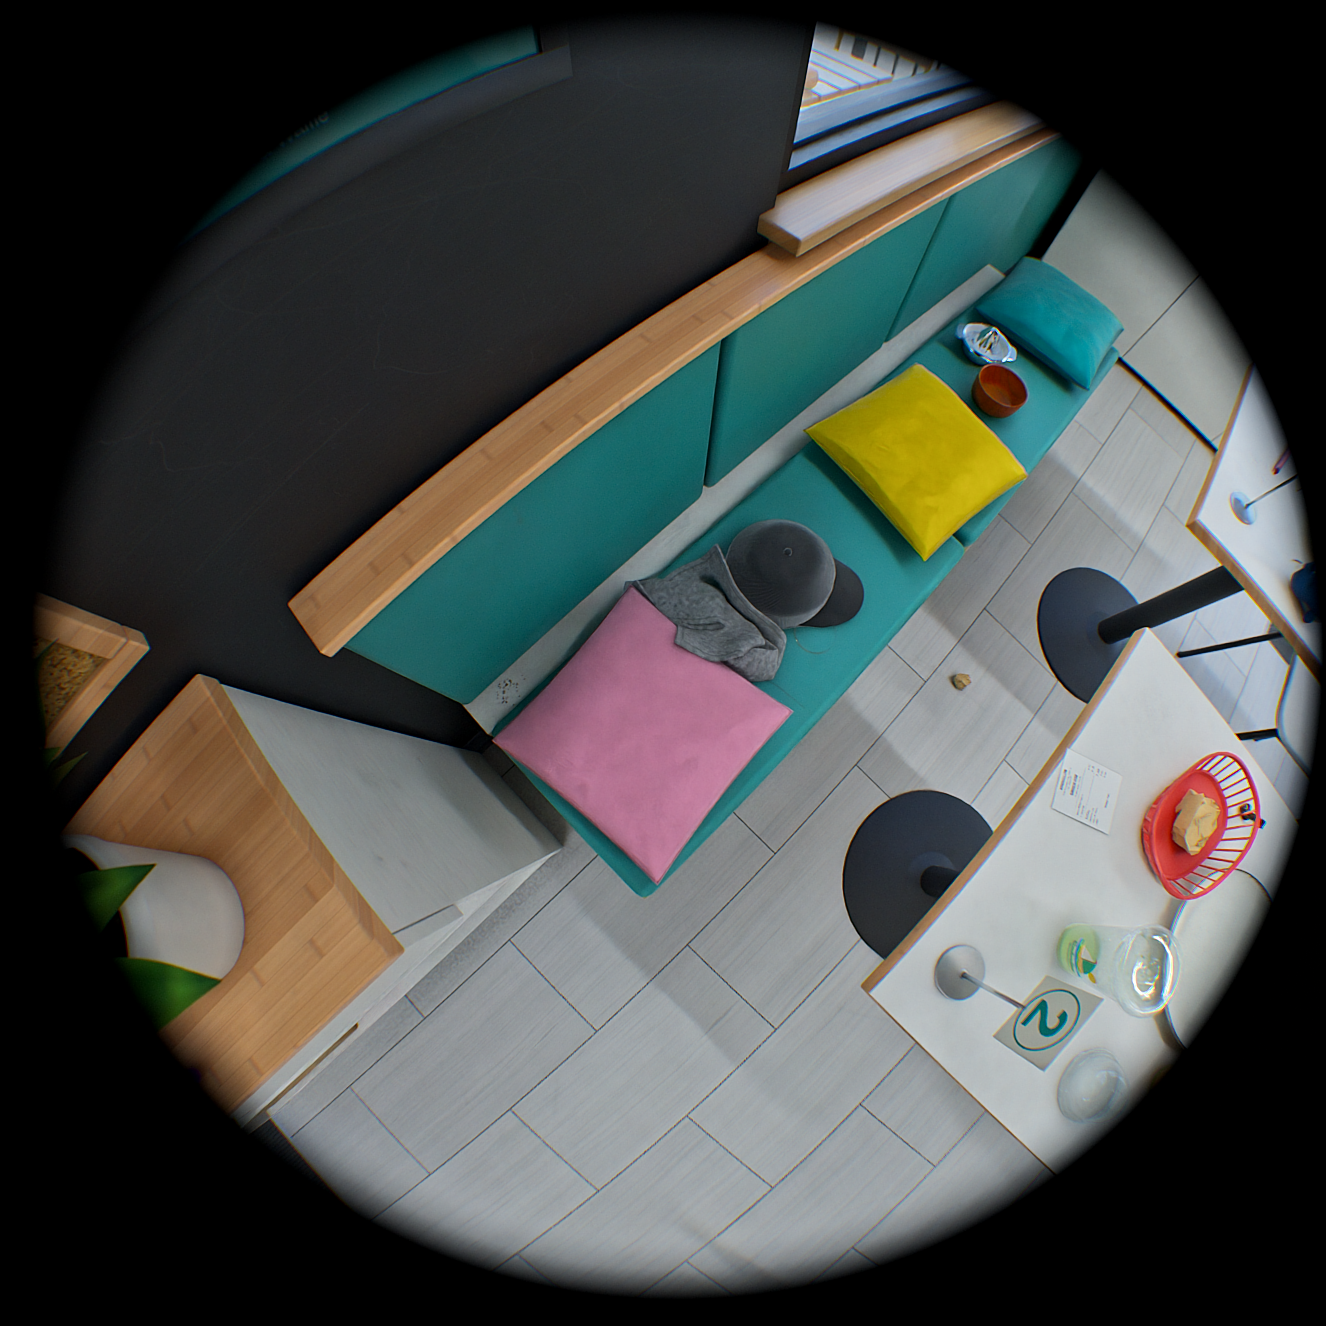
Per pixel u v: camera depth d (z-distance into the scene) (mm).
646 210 468
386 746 787
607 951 1200
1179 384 1587
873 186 620
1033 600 1458
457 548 558
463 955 1185
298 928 391
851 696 1373
